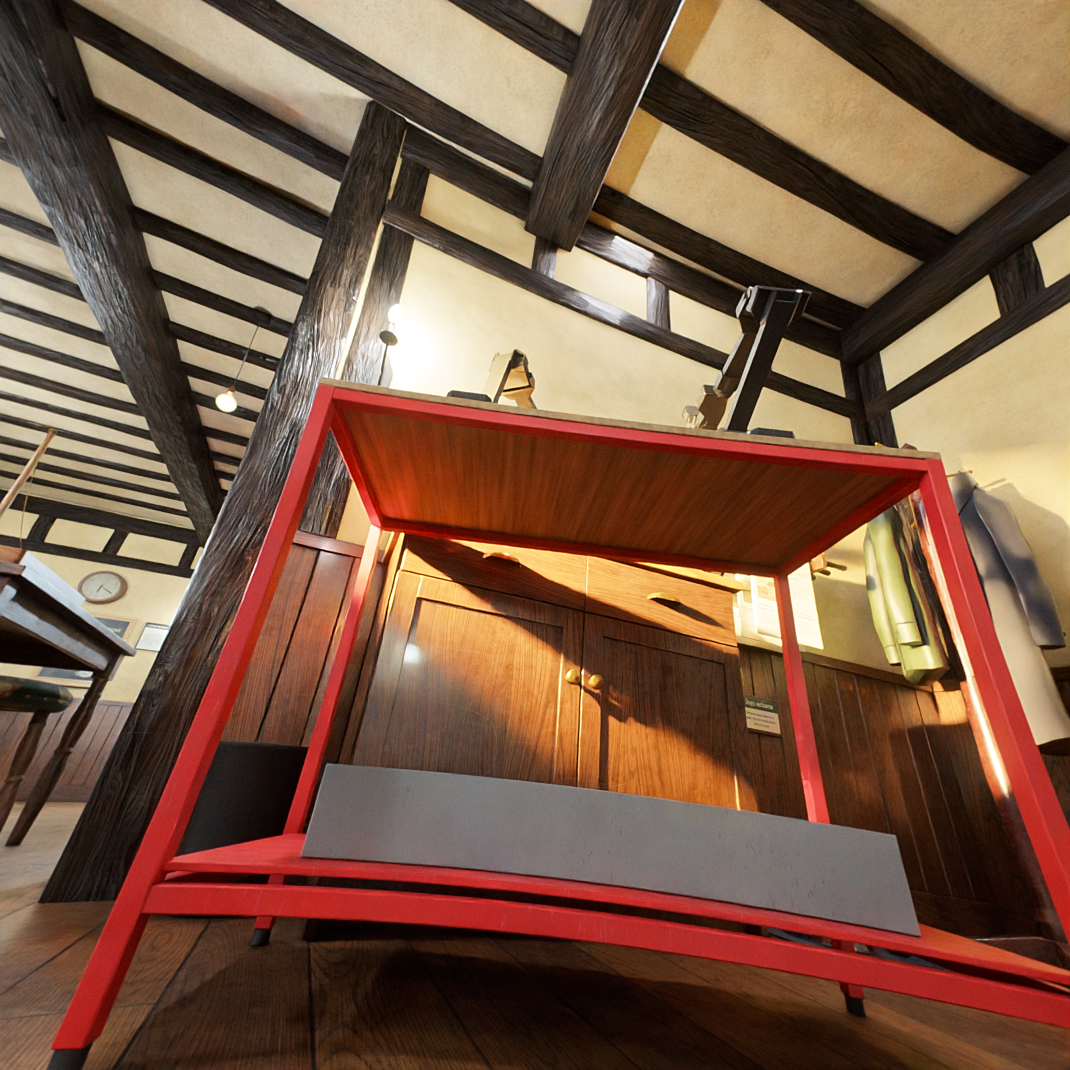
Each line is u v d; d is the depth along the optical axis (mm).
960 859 2106
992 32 2172
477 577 1300
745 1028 783
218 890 567
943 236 2753
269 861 612
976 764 2213
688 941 582
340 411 893
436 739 1128
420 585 1237
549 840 676
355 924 1025
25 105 2439
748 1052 704
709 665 1471
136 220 3073
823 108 2359
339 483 1730
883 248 2838
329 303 1977
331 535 1654
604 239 2760
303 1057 562
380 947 935
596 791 704
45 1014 649
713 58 2241
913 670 1987
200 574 1484
